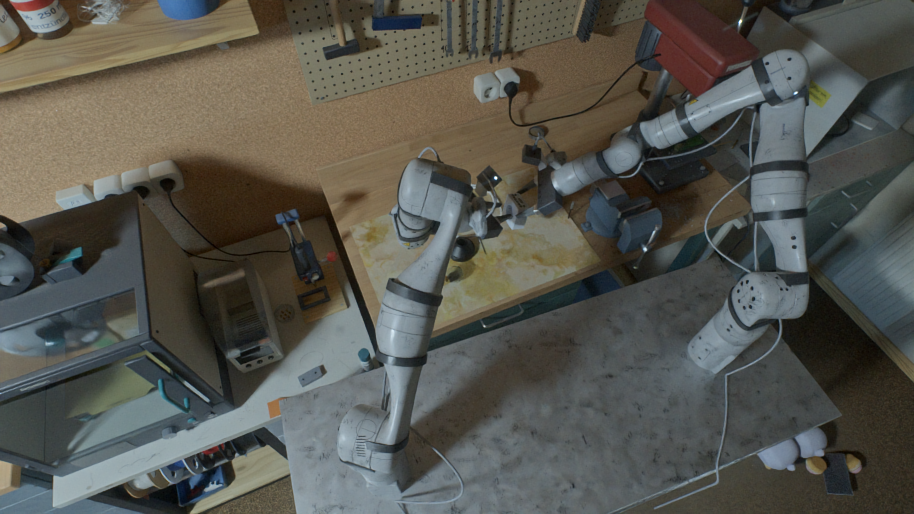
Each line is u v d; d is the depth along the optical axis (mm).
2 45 833
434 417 1129
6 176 1163
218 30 885
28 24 839
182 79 1153
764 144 983
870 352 2208
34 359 1249
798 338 2245
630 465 1072
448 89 1492
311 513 1020
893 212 1994
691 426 1118
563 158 1251
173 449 1261
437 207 769
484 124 1638
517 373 1187
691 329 1251
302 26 1143
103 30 885
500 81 1491
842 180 1706
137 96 1142
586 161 1173
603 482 1053
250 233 1626
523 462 1075
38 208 1258
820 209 1869
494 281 1361
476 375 1184
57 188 1237
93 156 1210
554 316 1271
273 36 1161
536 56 1530
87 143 1180
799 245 942
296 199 1591
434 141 1606
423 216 794
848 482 1866
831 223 2056
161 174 1270
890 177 1894
